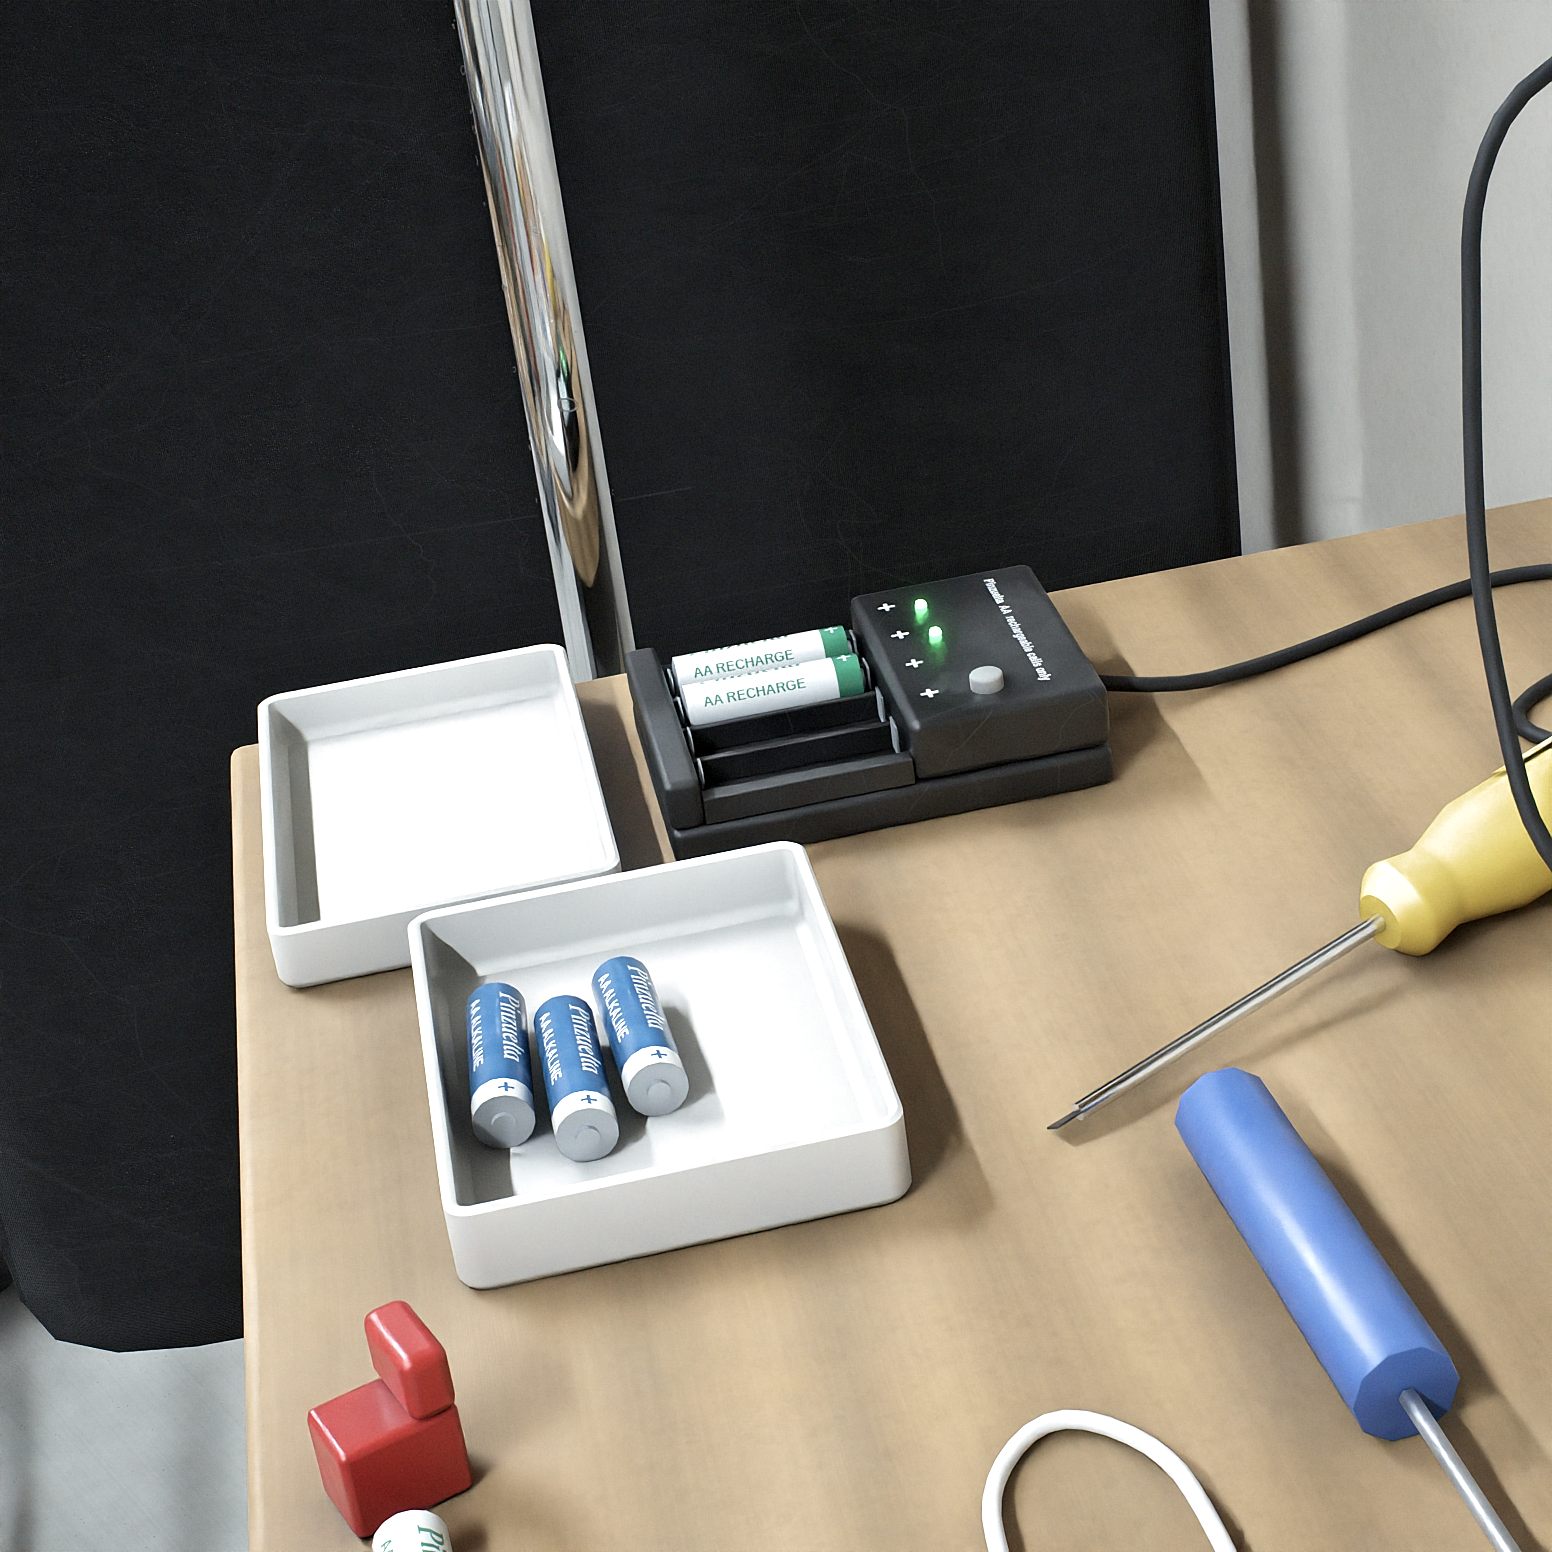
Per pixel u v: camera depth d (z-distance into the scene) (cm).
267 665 117.3
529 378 94.3
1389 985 71.0
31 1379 209.8
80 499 113.0
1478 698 83.1
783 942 75.0
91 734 117.1
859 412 117.7
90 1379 209.1
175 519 114.1
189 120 107.8
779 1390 60.6
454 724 87.8
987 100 113.3
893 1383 60.4
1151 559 123.8
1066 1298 62.1
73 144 107.4
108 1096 124.4
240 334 111.5
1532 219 100.6
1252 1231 61.2
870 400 117.5
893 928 75.8
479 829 82.0
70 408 111.4
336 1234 67.0
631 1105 68.6
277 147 108.8
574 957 75.5
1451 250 108.8
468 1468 58.7
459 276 112.1
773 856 75.8
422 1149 69.5
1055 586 122.7
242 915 80.2
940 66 112.3
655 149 111.6
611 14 109.2
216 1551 192.1
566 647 98.8
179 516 114.0
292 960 75.8
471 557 116.9
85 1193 126.5
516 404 114.6
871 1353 61.3
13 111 106.4
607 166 111.5
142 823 119.1
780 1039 71.2
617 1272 64.6
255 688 117.6
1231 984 71.8
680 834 79.1
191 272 110.2
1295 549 92.9
